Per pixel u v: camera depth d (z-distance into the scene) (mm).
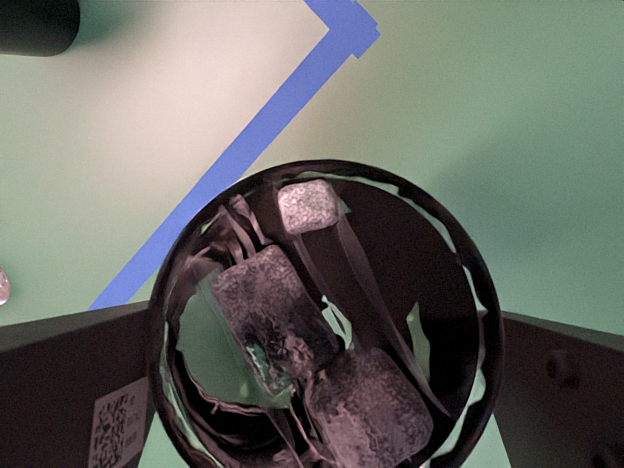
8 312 382
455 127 288
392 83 284
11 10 239
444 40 273
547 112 278
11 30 246
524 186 294
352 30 278
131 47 299
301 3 277
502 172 293
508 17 265
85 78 310
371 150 299
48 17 267
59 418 58
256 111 301
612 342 65
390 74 283
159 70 301
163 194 329
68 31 290
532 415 80
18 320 383
